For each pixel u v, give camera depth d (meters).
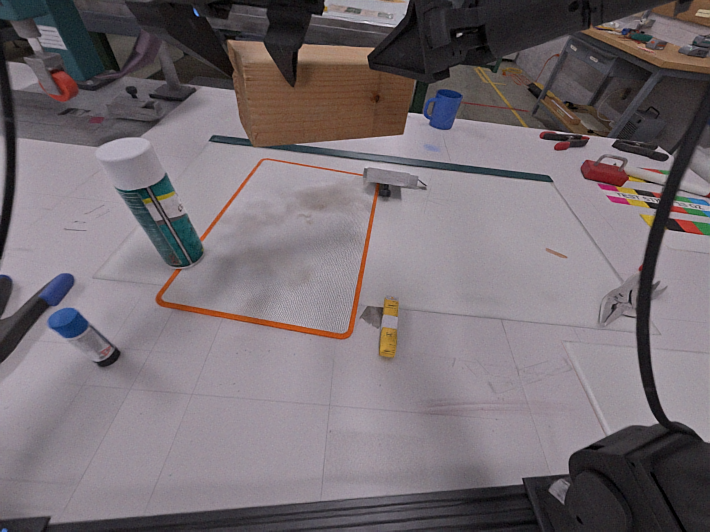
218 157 0.719
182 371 0.376
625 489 0.206
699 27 2.483
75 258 0.477
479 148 0.902
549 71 4.462
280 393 0.370
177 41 0.257
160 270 0.477
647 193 0.816
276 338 0.419
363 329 0.443
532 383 0.413
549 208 0.715
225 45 4.386
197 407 0.350
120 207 0.567
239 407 0.355
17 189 0.572
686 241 0.680
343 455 0.333
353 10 2.013
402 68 0.242
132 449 0.317
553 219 0.686
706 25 2.411
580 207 0.734
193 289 0.456
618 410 0.398
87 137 0.722
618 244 0.648
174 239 0.438
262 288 0.470
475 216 0.663
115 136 0.738
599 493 0.216
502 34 0.211
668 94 2.679
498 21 0.206
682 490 0.180
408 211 0.650
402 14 2.116
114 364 0.374
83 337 0.326
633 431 0.240
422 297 0.494
